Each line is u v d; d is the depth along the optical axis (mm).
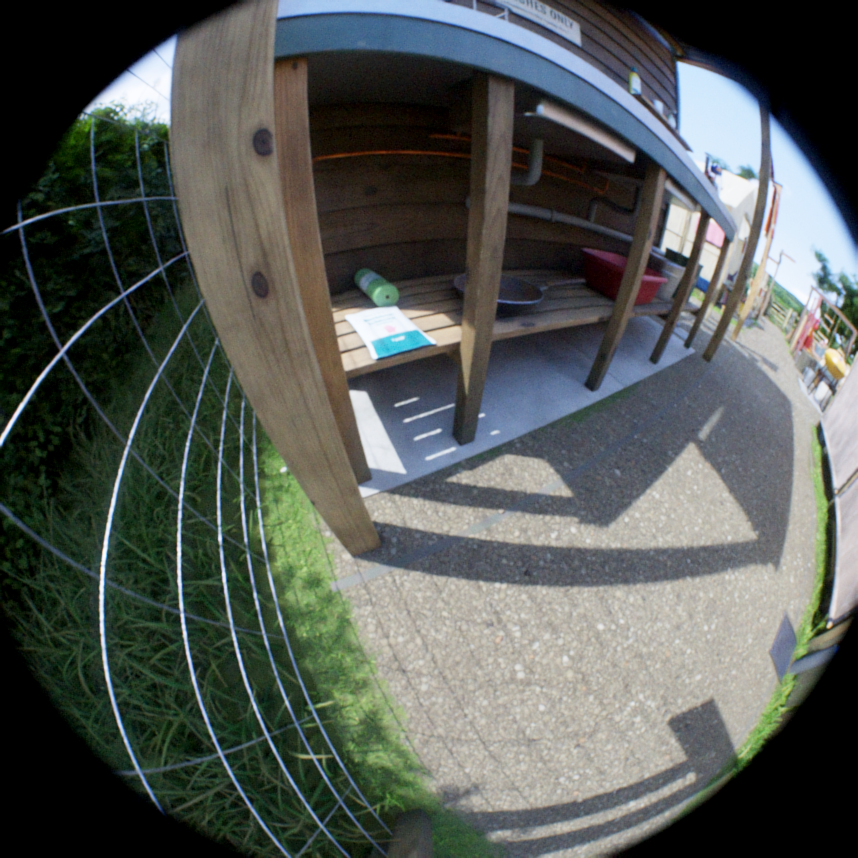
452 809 157
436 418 799
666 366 1055
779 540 387
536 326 609
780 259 1954
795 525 388
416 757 254
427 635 430
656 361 1036
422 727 301
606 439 747
